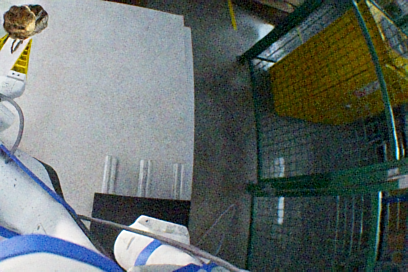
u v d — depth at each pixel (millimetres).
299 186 1041
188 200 646
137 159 712
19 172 252
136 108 763
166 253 397
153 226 582
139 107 765
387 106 559
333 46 1107
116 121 745
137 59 821
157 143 732
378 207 499
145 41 847
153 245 442
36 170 276
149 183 661
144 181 662
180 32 875
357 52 908
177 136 743
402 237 990
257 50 1626
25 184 253
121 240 578
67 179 679
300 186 1033
